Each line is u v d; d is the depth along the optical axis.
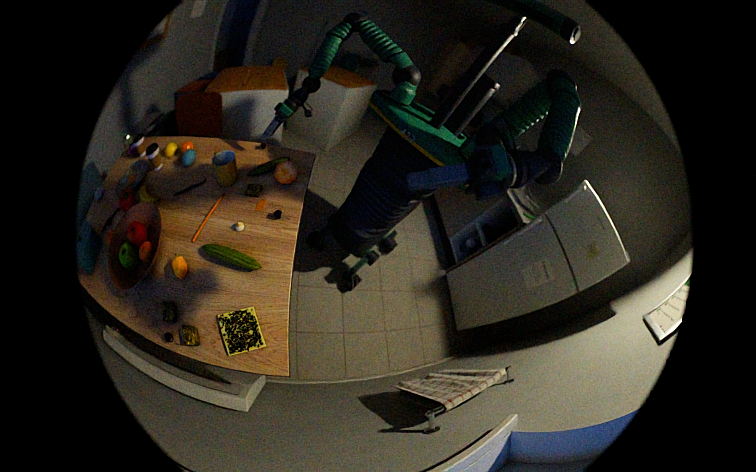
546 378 0.314
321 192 1.568
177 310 0.236
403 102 0.575
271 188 0.540
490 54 0.332
